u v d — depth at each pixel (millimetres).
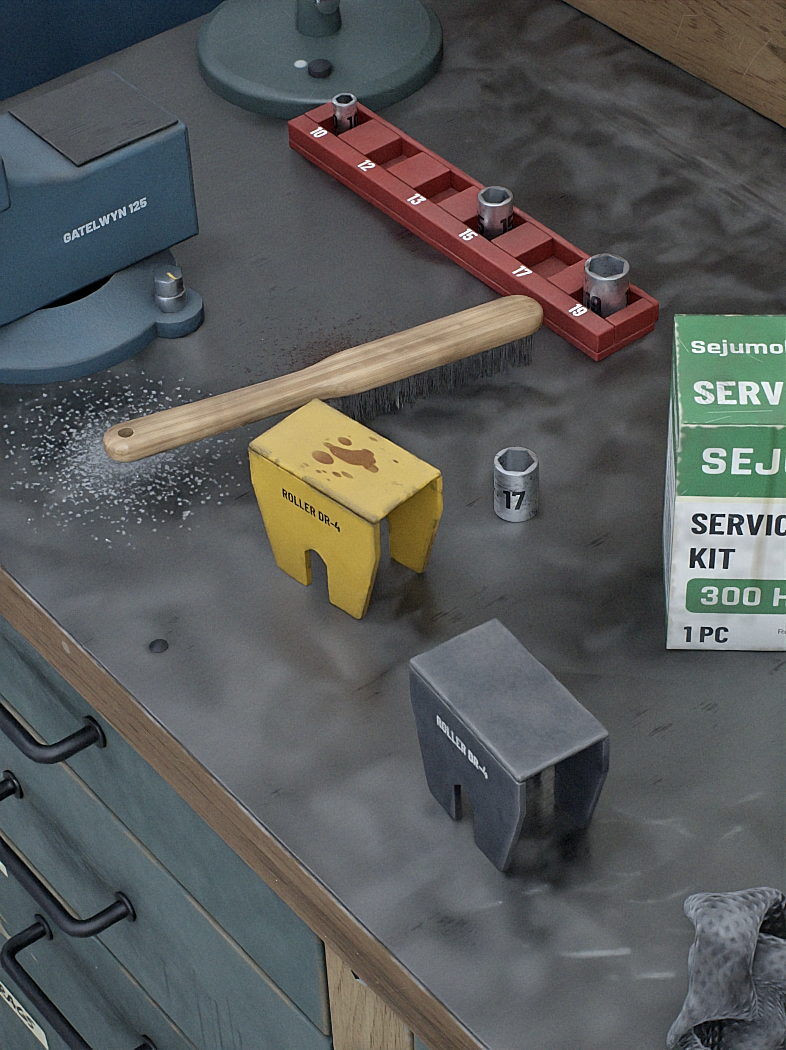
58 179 1355
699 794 1144
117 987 1565
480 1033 1047
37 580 1270
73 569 1276
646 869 1111
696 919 1012
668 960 1073
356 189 1522
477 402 1367
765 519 1151
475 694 1088
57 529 1300
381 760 1167
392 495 1190
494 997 1061
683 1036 1022
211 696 1203
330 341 1413
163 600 1256
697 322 1171
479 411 1361
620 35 1655
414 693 1117
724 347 1156
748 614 1195
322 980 1249
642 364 1387
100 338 1397
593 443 1337
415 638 1228
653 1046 1039
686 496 1145
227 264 1474
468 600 1248
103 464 1338
